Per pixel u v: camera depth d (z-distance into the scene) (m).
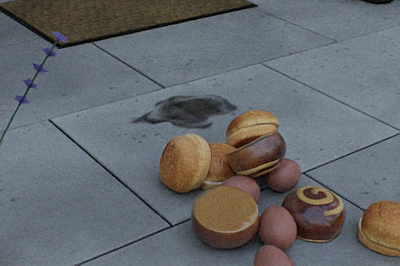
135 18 1.967
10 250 1.007
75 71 1.627
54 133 1.342
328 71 1.687
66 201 1.128
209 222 0.998
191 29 1.934
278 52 1.794
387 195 1.182
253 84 1.598
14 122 1.379
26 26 1.891
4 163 1.232
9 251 1.005
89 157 1.262
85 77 1.598
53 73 1.611
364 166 1.270
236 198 1.038
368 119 1.451
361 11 2.151
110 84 1.567
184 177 1.115
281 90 1.572
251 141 1.182
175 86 1.570
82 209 1.109
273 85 1.597
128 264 0.988
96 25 1.899
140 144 1.314
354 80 1.641
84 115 1.417
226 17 2.045
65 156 1.262
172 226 1.085
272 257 0.920
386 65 1.737
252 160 1.089
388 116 1.467
